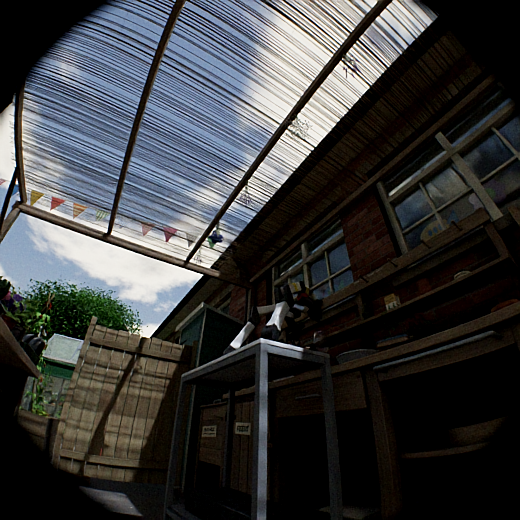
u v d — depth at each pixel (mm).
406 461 1253
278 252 3384
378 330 1738
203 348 2906
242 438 1551
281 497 1154
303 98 1621
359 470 1456
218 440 1905
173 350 2716
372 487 1339
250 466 1387
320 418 1401
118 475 1888
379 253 1950
